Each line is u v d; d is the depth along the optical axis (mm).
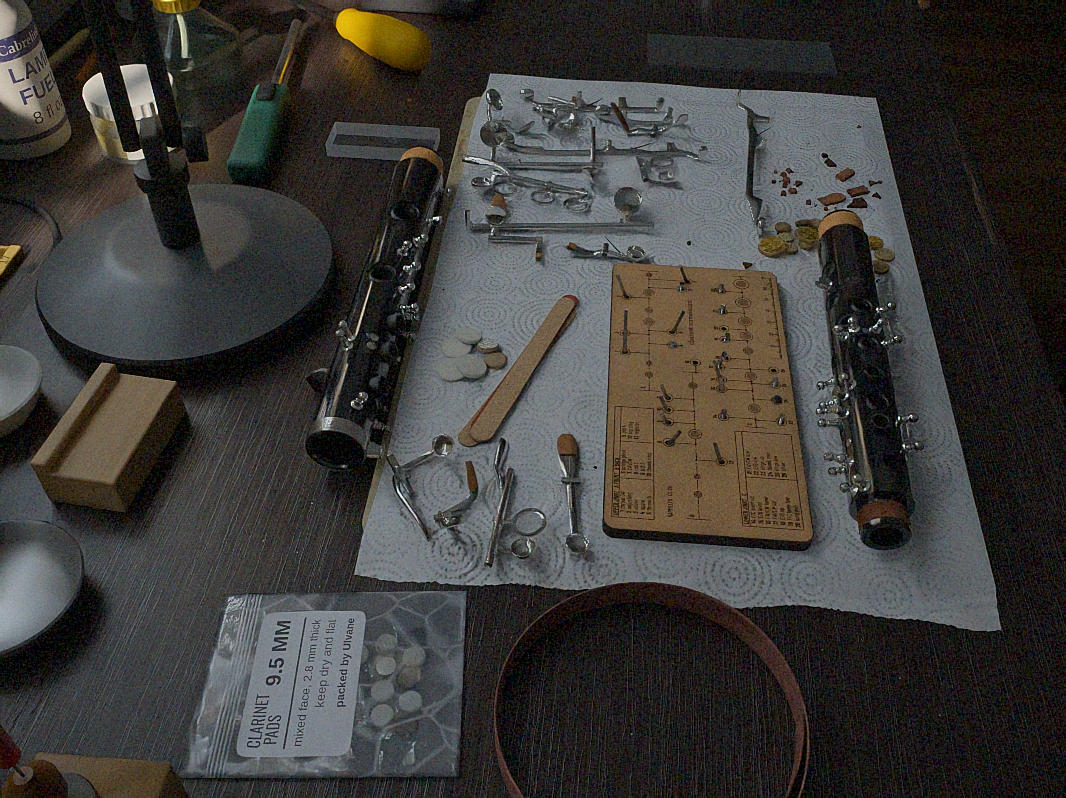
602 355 555
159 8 731
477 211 649
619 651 432
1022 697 420
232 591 450
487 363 545
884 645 436
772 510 472
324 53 809
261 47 814
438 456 501
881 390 494
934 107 763
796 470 489
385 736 403
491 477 492
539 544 465
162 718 407
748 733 407
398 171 634
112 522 476
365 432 489
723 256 620
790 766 397
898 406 531
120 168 687
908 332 573
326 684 419
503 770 385
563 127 714
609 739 404
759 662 429
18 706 410
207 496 488
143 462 489
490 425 512
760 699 417
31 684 417
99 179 678
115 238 576
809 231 630
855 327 520
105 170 685
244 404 532
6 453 505
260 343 546
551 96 728
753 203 639
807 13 874
